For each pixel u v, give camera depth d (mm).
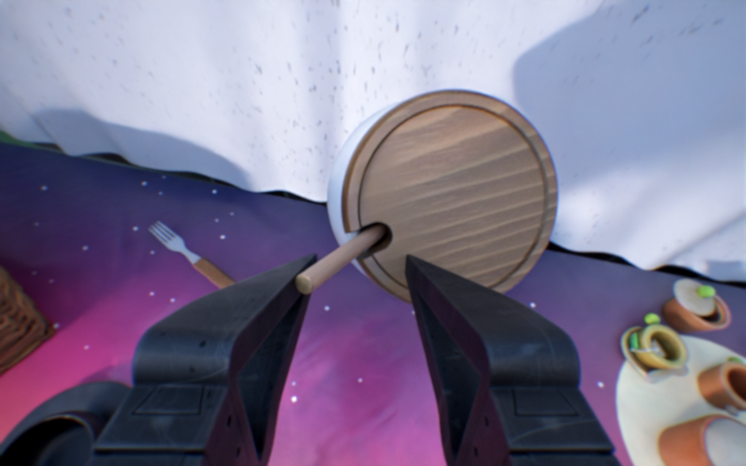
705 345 462
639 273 517
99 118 500
